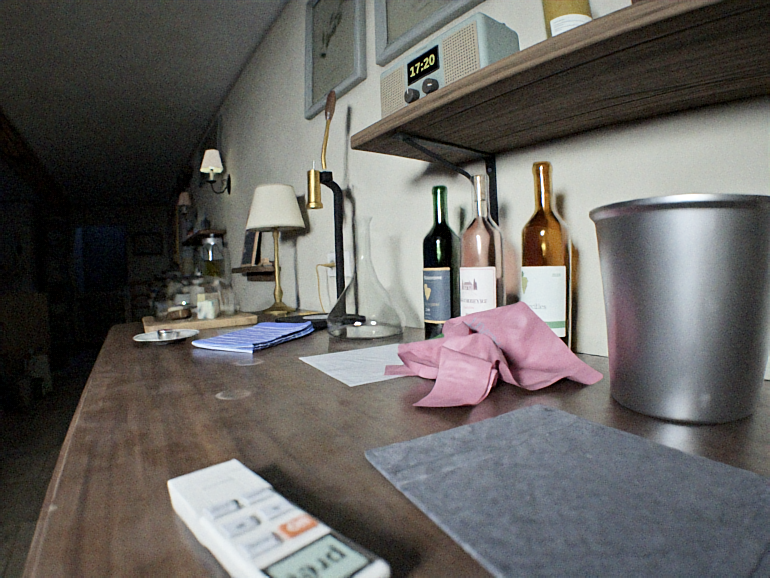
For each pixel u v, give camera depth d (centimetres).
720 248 27.5
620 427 32.8
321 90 136.2
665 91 42.6
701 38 29.5
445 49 56.6
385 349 73.2
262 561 15.9
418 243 101.3
